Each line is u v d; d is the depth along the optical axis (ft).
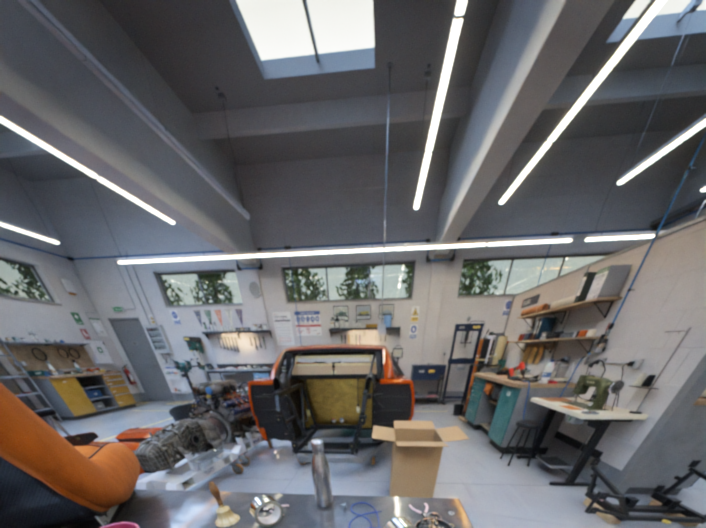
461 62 10.449
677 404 6.370
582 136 14.234
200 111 12.372
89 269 19.766
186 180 11.986
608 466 8.242
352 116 12.144
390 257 17.948
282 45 10.197
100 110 8.361
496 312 19.317
